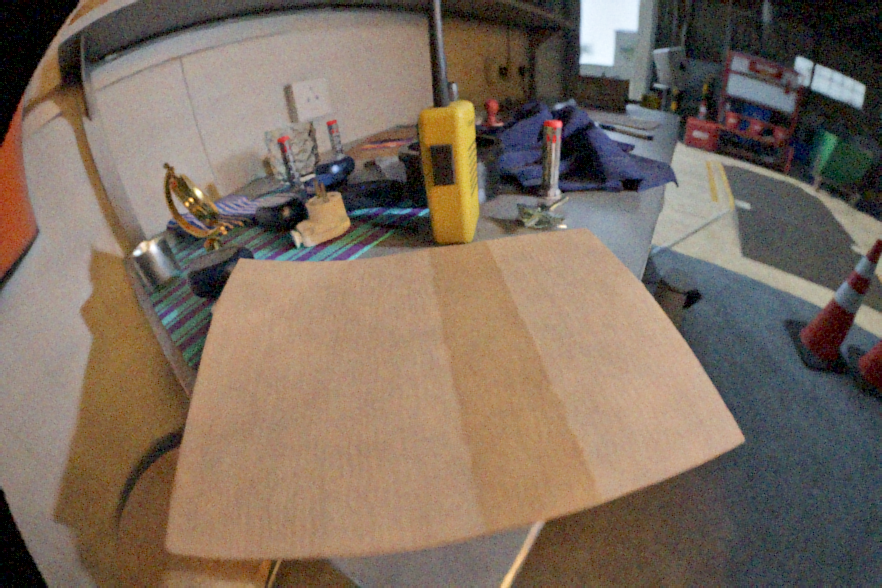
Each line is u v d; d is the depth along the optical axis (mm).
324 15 477
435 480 125
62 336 261
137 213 349
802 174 4083
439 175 225
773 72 3322
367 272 238
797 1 8746
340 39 547
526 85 1309
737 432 143
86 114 189
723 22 14561
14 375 164
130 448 397
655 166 441
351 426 143
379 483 123
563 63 1517
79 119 196
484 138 351
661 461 130
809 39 11602
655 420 145
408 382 163
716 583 660
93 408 324
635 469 128
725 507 830
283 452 131
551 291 214
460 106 206
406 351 179
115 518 348
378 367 170
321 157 584
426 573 100
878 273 1867
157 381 446
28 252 178
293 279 221
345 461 130
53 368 246
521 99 1211
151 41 242
